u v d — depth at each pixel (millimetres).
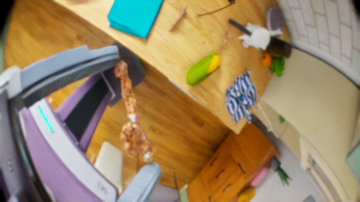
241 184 1240
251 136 1379
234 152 1507
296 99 447
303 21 312
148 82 1335
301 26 347
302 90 422
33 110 112
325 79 295
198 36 411
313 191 666
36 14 441
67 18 754
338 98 211
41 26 580
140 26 344
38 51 681
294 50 503
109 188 279
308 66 403
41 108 139
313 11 212
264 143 1195
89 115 617
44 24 600
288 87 505
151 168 125
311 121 344
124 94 112
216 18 396
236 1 379
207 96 514
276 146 1364
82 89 617
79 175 200
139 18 333
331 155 204
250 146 1341
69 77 62
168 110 1526
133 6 312
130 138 106
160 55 408
